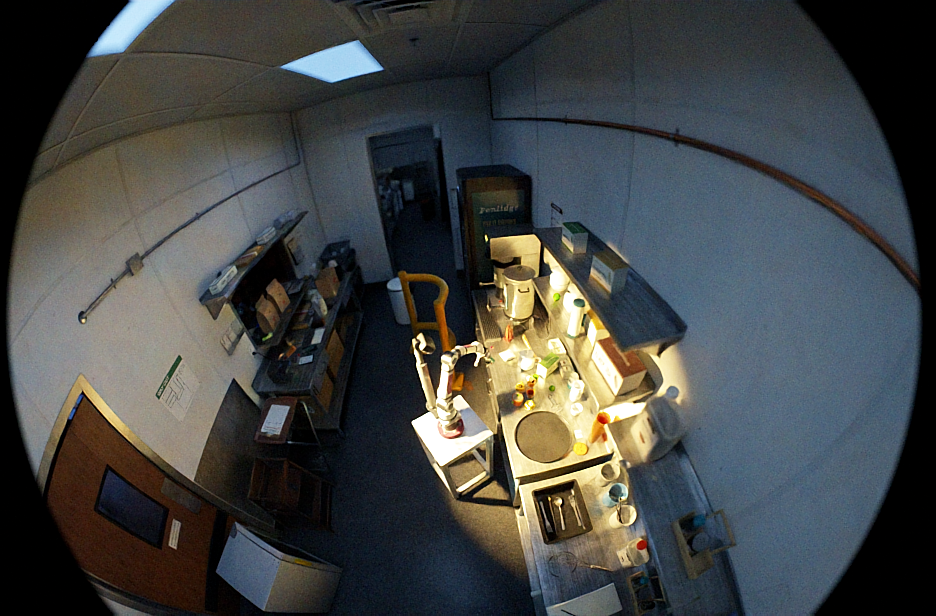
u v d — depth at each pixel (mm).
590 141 1219
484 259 2697
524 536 1588
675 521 608
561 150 1582
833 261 215
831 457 175
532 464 1450
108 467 425
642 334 860
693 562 479
